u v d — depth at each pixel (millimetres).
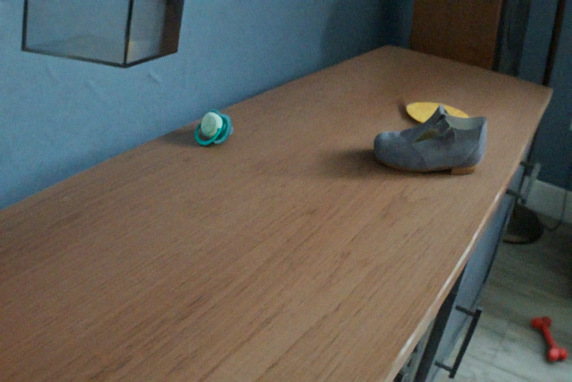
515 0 982
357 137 632
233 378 298
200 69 804
